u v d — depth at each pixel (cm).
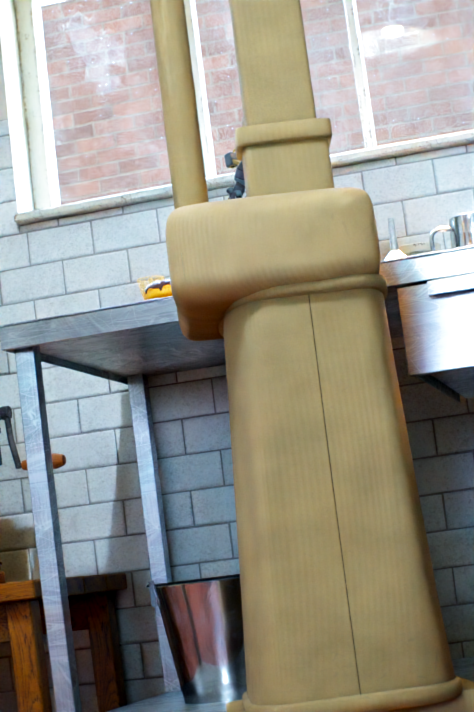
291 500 224.9
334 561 223.9
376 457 225.8
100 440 360.5
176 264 228.4
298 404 226.6
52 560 285.9
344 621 222.3
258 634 226.4
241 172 286.7
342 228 227.6
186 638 299.0
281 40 238.6
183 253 227.9
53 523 286.9
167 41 248.6
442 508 341.2
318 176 234.7
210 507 353.1
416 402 344.5
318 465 225.8
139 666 353.7
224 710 276.1
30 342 287.2
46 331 286.7
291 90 237.6
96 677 347.2
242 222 227.0
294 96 237.5
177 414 356.8
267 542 224.2
